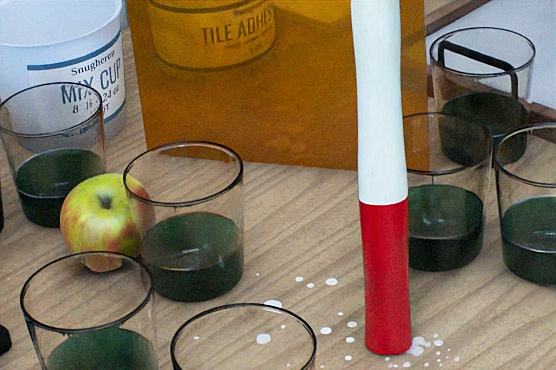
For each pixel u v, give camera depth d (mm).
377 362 981
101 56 1223
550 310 1015
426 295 1042
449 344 992
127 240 1069
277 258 1097
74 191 1084
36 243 1140
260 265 1091
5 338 1014
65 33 1313
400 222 928
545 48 1337
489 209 1132
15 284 1094
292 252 1103
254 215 1151
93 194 1079
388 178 909
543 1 1426
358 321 1022
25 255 1127
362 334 1009
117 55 1247
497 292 1038
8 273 1107
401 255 943
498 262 1070
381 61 866
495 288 1043
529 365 965
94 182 1086
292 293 1057
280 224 1137
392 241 934
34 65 1201
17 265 1116
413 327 1011
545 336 990
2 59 1212
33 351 1020
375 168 907
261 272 1083
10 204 1194
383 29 854
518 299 1029
